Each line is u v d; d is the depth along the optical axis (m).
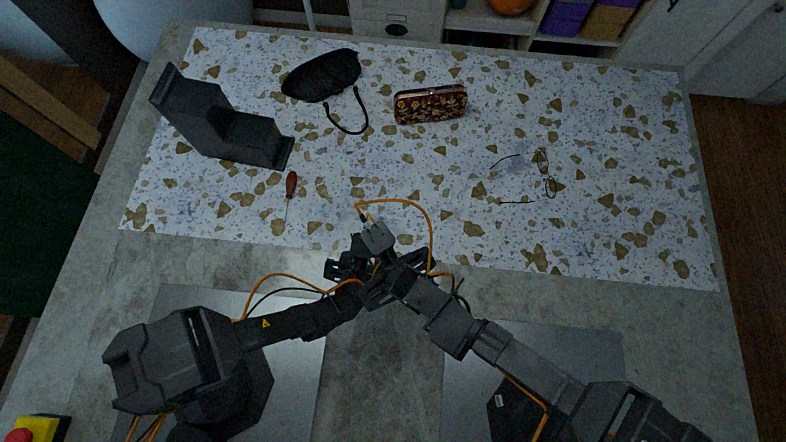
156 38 1.537
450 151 1.017
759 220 1.808
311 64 1.071
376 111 1.058
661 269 0.914
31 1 1.404
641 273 0.910
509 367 0.458
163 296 0.855
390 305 0.872
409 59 1.125
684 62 1.666
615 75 1.119
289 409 0.780
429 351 0.839
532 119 1.059
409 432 0.782
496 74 1.112
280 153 0.982
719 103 2.045
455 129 1.042
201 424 0.751
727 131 1.982
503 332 0.479
